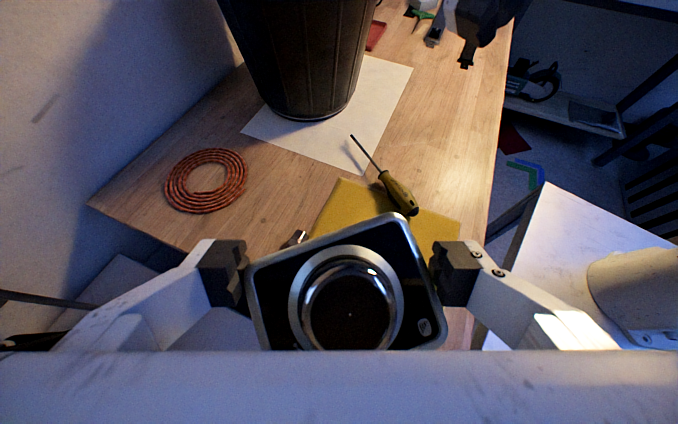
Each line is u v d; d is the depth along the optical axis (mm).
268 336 84
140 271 526
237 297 84
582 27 1521
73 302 429
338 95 522
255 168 501
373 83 656
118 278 518
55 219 427
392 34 790
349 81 513
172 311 70
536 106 1681
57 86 371
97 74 410
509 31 826
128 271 525
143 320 58
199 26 544
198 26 542
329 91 497
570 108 1676
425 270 91
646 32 1434
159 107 525
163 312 68
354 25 403
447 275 81
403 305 88
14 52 322
